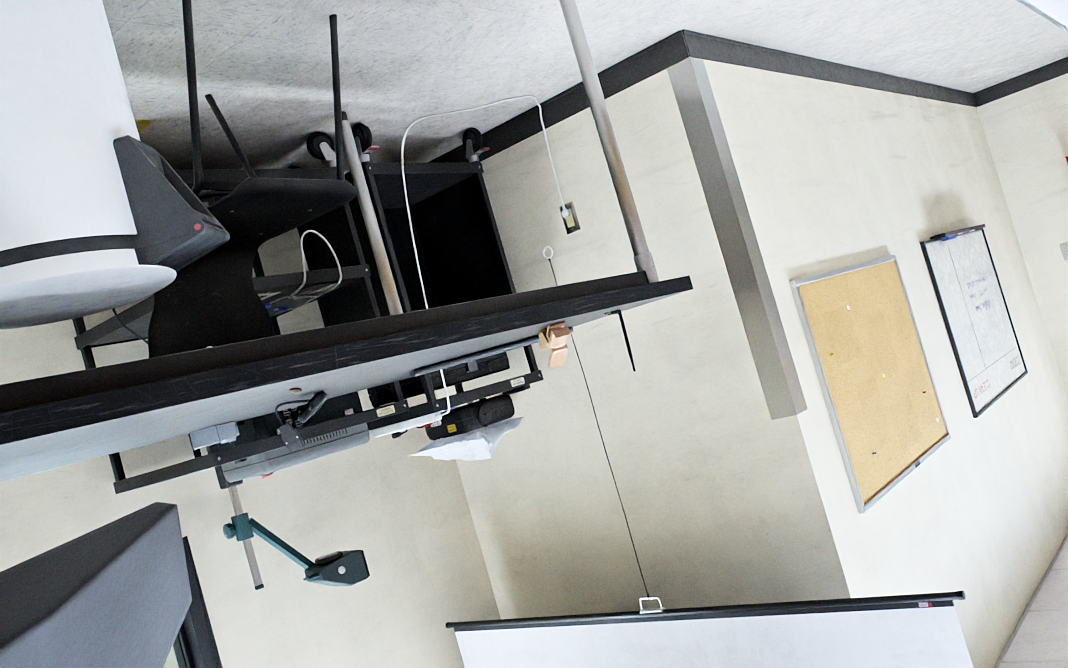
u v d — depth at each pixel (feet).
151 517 0.211
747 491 10.838
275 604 10.980
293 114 9.661
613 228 11.451
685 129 10.655
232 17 7.142
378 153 12.003
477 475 13.486
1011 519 15.266
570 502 12.492
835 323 11.663
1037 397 18.480
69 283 4.252
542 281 12.246
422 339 5.441
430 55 9.106
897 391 12.696
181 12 6.837
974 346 15.931
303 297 10.380
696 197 10.698
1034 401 18.229
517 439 12.912
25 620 0.166
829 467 10.623
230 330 8.005
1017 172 20.400
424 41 8.709
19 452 4.340
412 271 12.707
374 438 12.680
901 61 15.405
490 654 11.965
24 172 4.163
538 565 13.009
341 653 11.484
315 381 5.501
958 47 15.582
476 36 8.954
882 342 12.723
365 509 12.281
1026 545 15.535
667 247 11.025
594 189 11.539
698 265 10.808
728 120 10.861
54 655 0.172
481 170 12.041
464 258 12.432
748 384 10.634
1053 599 14.746
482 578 13.535
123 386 4.253
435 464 13.392
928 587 11.942
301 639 11.123
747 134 11.165
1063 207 19.956
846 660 8.968
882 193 14.393
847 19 12.014
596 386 11.953
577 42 7.960
